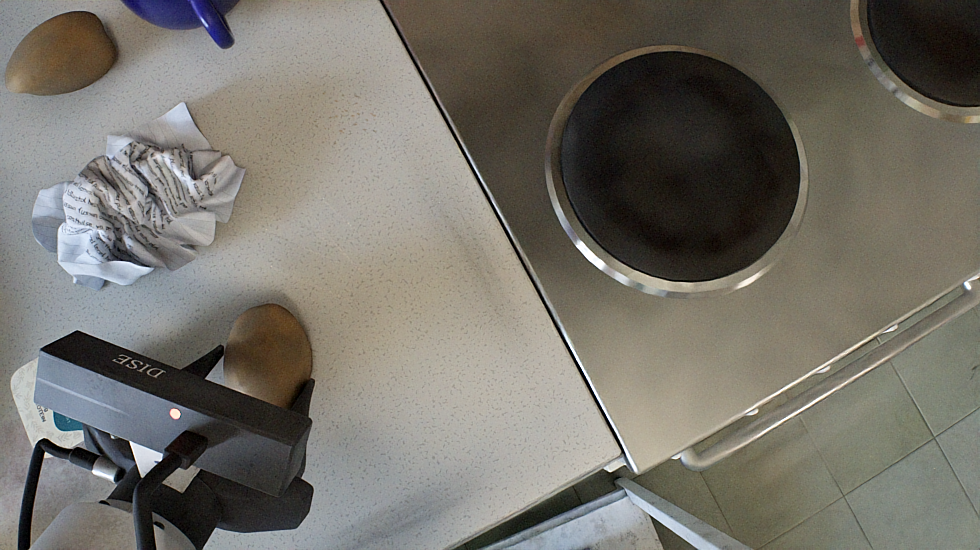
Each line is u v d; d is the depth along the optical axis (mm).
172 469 243
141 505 224
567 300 446
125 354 283
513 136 472
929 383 1314
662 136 463
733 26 491
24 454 425
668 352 438
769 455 1286
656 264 440
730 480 1277
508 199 462
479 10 494
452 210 460
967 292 653
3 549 411
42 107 480
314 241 456
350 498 419
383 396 433
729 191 451
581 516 1123
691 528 759
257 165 468
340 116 476
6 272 452
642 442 426
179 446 255
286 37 491
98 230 423
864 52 484
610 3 495
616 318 443
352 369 437
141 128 467
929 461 1280
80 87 470
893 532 1251
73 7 499
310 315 445
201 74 485
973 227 456
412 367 437
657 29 490
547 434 427
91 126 476
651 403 431
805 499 1267
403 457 425
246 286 449
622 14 493
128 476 299
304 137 473
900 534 1250
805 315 443
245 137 473
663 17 492
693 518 795
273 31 492
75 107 480
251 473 271
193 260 449
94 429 317
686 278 439
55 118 478
